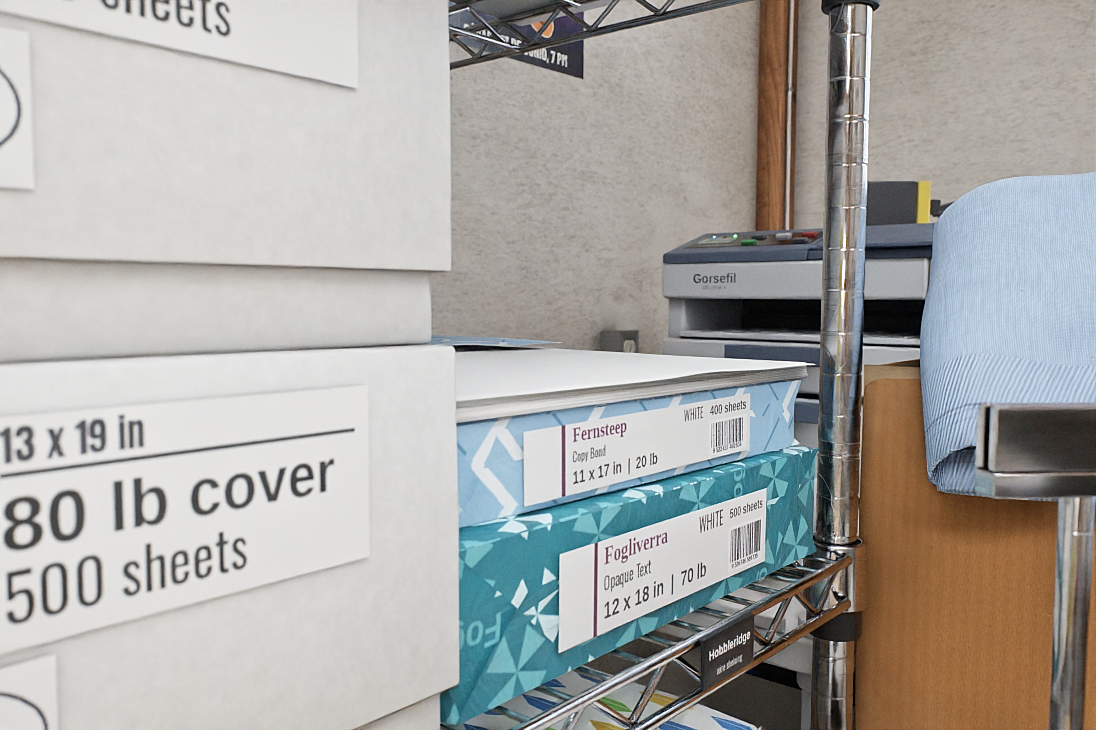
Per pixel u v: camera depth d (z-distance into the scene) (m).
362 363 0.273
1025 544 0.545
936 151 1.871
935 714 0.584
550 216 1.531
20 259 0.207
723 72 1.926
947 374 0.526
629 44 1.673
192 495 0.233
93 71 0.213
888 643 0.601
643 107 1.716
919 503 0.584
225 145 0.239
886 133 1.935
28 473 0.203
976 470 0.282
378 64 0.275
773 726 1.086
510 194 1.456
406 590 0.290
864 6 0.544
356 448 0.271
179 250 0.231
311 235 0.260
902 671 0.596
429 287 0.301
